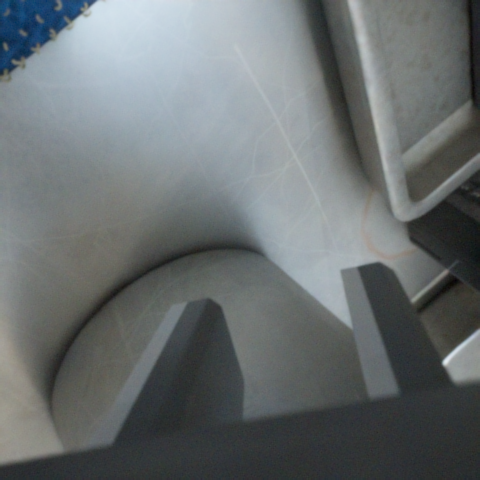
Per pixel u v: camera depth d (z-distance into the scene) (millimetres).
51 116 140
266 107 177
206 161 175
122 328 173
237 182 188
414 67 197
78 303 178
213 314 100
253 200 197
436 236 249
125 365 165
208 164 176
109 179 159
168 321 98
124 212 169
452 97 219
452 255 245
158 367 80
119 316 176
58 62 134
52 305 173
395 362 64
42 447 207
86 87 141
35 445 204
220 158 178
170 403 70
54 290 170
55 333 180
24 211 150
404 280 292
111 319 177
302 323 169
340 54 171
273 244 216
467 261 239
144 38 142
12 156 140
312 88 183
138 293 179
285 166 196
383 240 259
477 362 414
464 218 233
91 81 141
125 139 155
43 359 183
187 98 159
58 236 161
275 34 163
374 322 76
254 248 211
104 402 164
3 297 162
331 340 166
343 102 194
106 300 184
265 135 183
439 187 215
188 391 75
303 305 180
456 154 221
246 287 179
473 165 218
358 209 234
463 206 232
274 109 179
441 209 241
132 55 143
